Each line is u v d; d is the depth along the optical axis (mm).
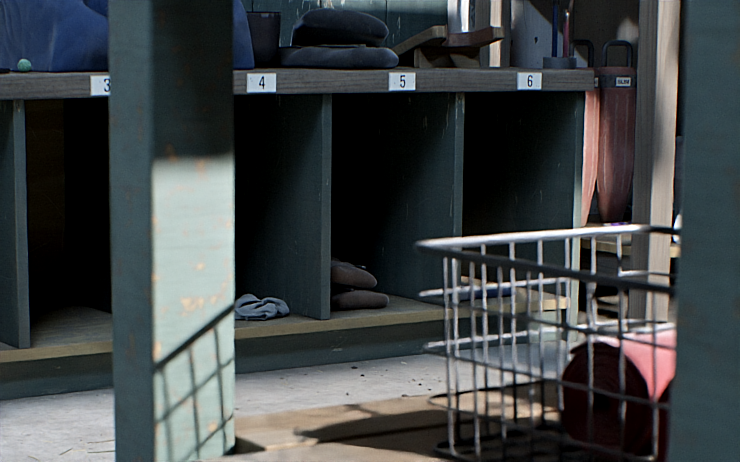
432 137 2951
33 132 2930
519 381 2765
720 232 784
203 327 1289
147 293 1267
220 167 1270
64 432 2395
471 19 3371
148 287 1265
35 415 2498
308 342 2859
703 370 804
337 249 3238
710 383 801
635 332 1253
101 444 2328
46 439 2353
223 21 1247
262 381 2747
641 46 2986
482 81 2884
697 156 790
